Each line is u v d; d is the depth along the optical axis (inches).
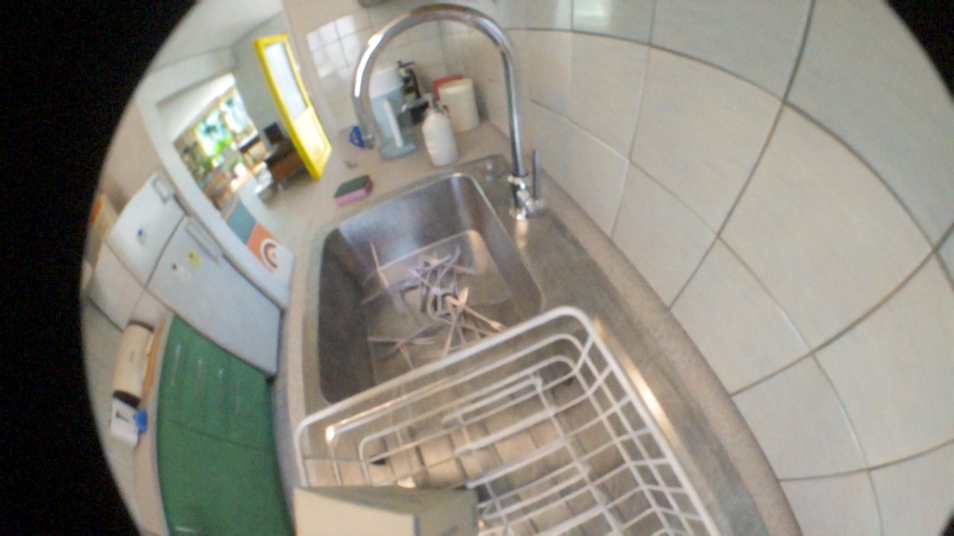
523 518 8.76
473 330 21.57
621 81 9.46
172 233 17.80
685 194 9.89
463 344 20.41
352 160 26.93
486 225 22.95
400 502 5.59
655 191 11.48
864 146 2.61
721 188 8.09
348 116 34.74
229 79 58.15
